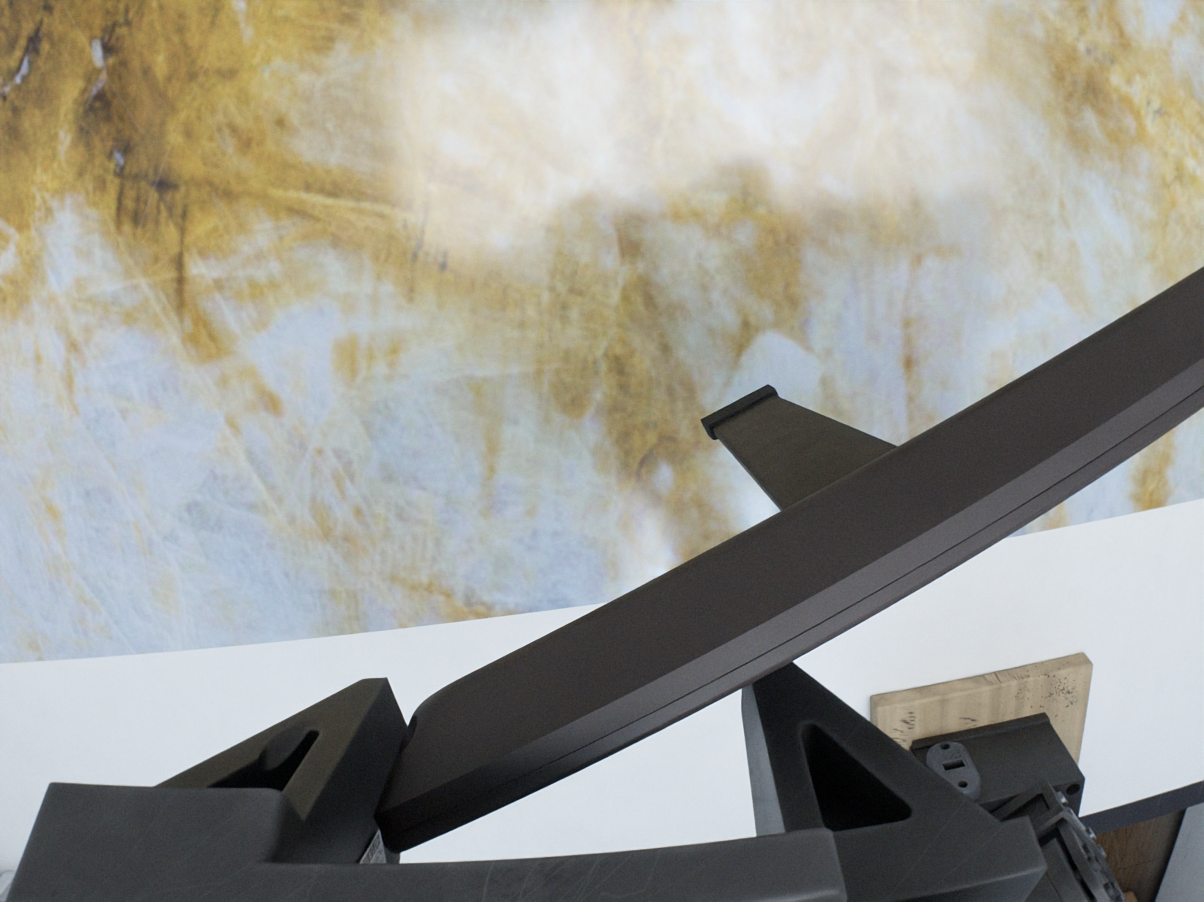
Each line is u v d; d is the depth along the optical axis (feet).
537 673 0.365
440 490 1.579
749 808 1.843
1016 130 1.332
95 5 1.266
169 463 1.571
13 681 1.785
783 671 0.408
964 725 1.698
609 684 0.348
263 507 1.599
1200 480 1.549
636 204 1.396
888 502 0.361
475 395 1.515
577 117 1.348
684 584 0.371
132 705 1.789
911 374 1.488
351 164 1.376
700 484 1.567
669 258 1.427
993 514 0.342
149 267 1.437
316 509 1.598
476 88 1.333
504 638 1.692
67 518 1.619
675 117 1.345
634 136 1.357
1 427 1.550
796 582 0.350
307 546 1.626
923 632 1.677
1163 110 1.301
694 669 0.342
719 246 1.418
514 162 1.375
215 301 1.459
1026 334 1.456
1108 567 1.623
